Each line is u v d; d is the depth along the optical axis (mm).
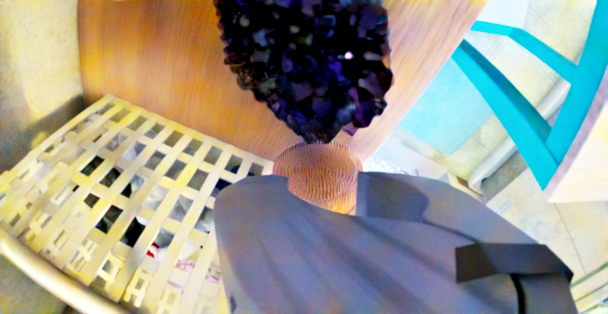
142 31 205
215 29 199
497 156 1091
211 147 279
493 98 345
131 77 239
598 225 533
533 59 817
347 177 209
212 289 159
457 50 479
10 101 156
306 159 229
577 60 736
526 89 904
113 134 217
